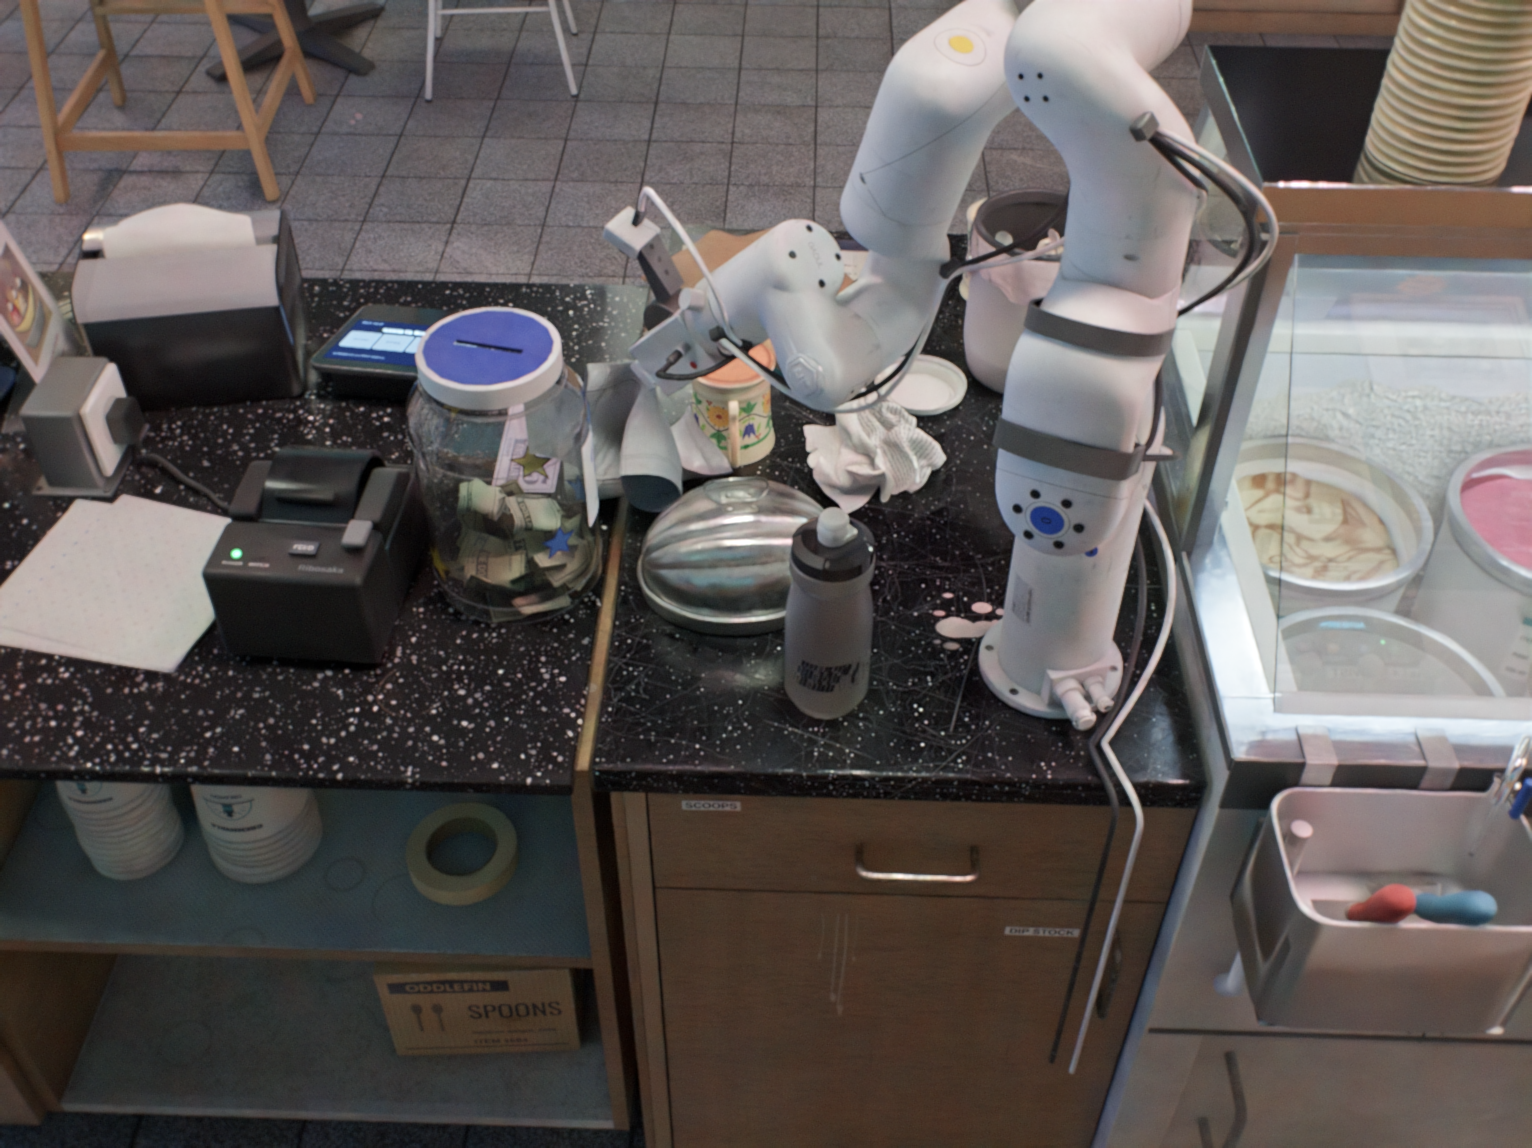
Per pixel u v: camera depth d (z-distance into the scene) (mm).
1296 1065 1602
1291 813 1241
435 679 1401
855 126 3837
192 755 1333
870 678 1360
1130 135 967
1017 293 1556
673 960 1501
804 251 1245
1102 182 1003
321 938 1591
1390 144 1161
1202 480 1330
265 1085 1818
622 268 3349
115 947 1590
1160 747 1305
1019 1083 1644
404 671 1408
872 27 4263
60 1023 1796
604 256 3384
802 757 1293
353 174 3638
